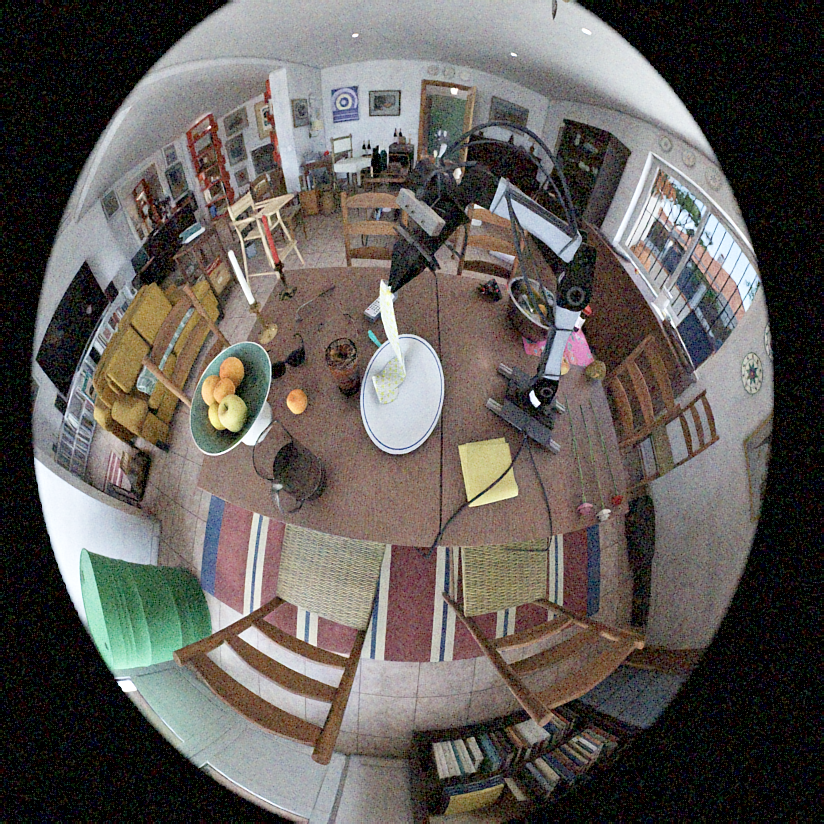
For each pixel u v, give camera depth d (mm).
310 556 680
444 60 1533
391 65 1740
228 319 1867
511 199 263
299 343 733
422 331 771
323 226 2742
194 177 2513
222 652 625
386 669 774
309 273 927
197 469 1179
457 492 536
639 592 701
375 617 919
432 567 1056
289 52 761
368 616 600
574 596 892
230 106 1827
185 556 873
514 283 787
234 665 604
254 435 560
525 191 3185
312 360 701
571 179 1707
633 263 1313
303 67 1300
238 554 979
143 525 721
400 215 2296
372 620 909
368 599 627
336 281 893
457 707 631
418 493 534
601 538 1050
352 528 489
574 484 537
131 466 948
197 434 408
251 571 948
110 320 1286
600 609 797
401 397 645
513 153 2112
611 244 1320
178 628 430
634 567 856
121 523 500
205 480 494
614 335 1431
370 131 2861
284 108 1581
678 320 867
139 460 1020
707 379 516
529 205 256
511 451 587
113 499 529
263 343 728
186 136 1560
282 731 114
